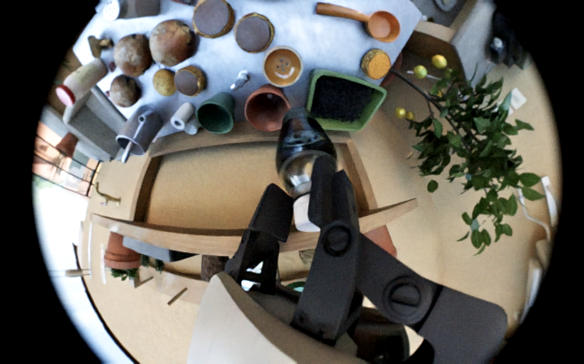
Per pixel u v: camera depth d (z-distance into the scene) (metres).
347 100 0.236
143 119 0.082
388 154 0.492
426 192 0.457
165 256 0.081
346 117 0.312
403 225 0.333
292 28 0.102
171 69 0.090
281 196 0.085
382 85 0.538
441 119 0.312
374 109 0.228
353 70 0.188
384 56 0.121
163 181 0.242
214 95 0.184
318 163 0.053
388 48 0.112
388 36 0.081
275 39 0.120
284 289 0.052
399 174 0.448
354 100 0.229
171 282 0.120
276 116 0.268
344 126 0.302
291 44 0.134
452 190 0.305
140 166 0.227
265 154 0.353
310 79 0.197
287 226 0.078
